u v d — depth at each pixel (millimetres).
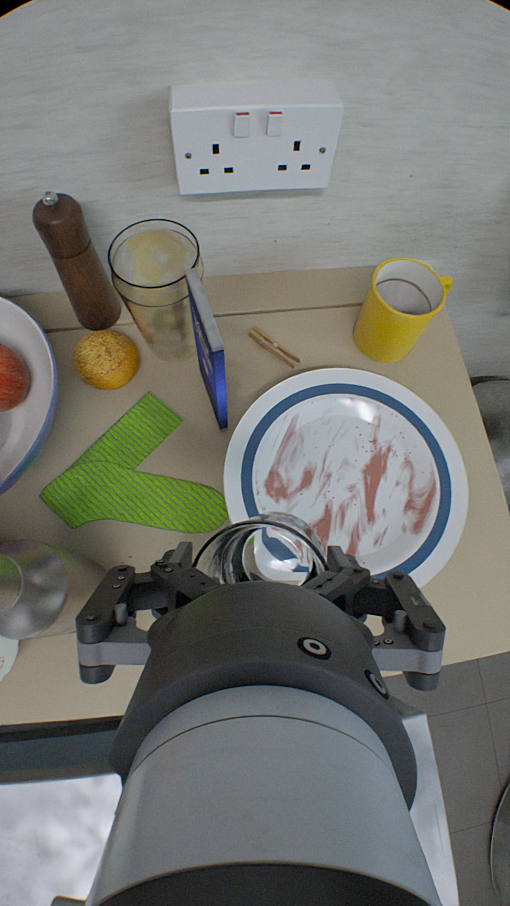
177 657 103
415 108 379
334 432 490
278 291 566
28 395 471
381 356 524
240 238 515
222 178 393
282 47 317
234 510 442
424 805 378
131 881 54
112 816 363
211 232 501
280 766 71
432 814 375
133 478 476
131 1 265
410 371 538
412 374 537
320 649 100
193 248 416
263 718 83
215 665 93
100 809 364
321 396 491
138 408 502
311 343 543
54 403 406
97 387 497
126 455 484
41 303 543
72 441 488
